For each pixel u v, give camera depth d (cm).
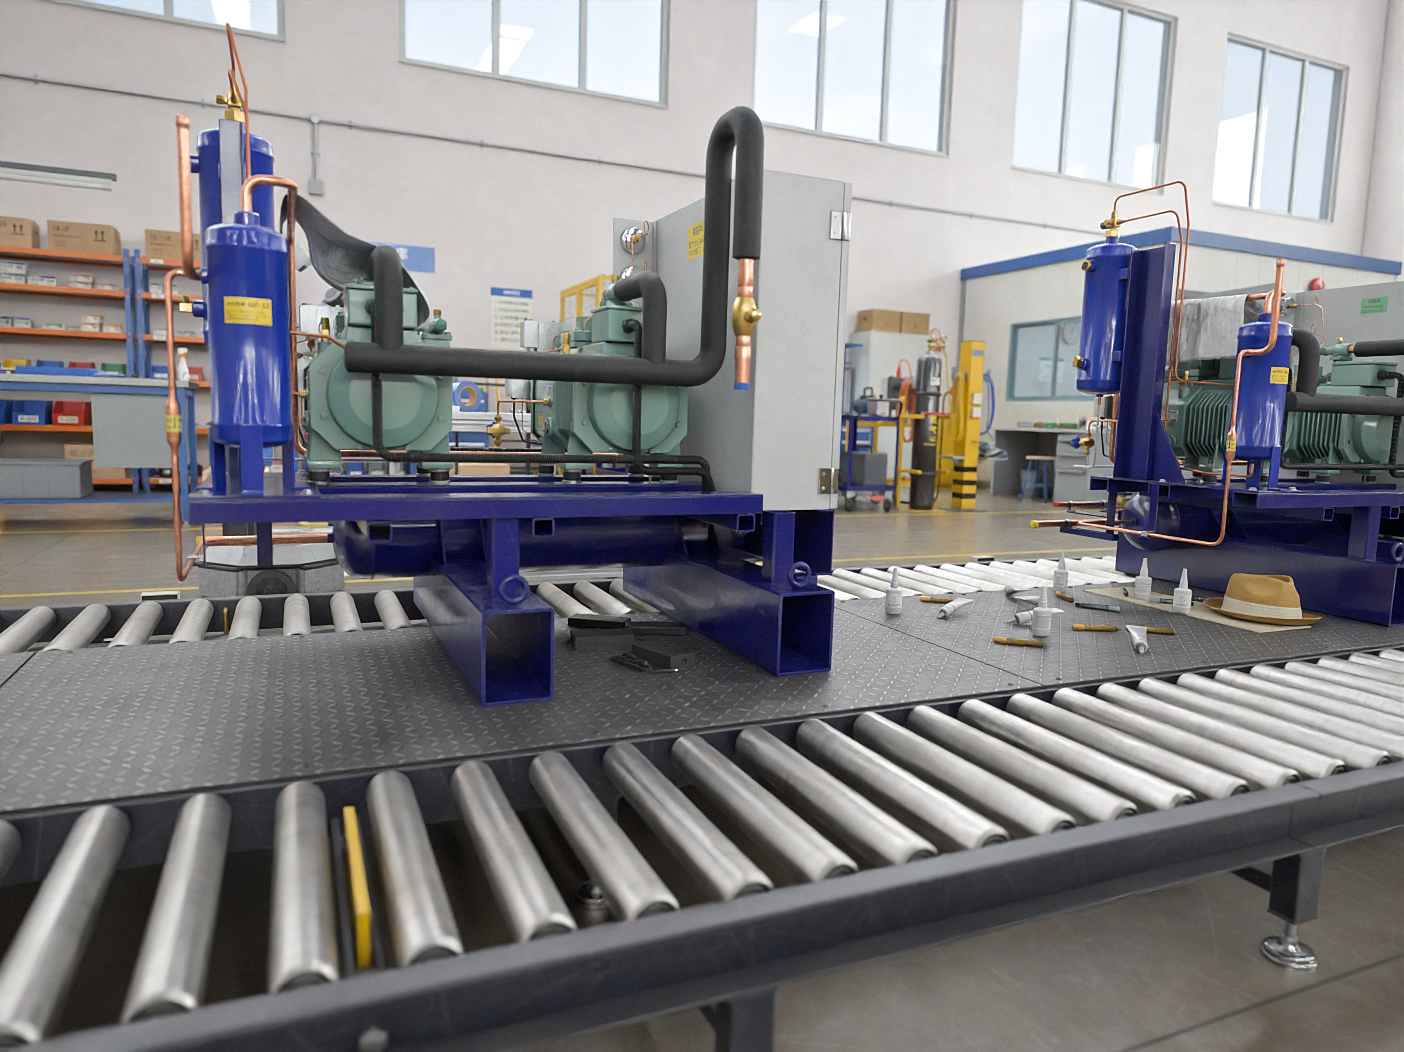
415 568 205.9
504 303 923.8
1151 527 258.8
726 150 180.6
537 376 171.9
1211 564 290.1
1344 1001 125.6
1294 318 322.2
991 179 1146.3
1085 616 245.6
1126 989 126.9
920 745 143.8
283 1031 80.3
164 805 118.0
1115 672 190.0
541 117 917.3
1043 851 110.5
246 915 139.0
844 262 191.8
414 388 171.4
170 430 145.2
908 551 553.5
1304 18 1335.9
